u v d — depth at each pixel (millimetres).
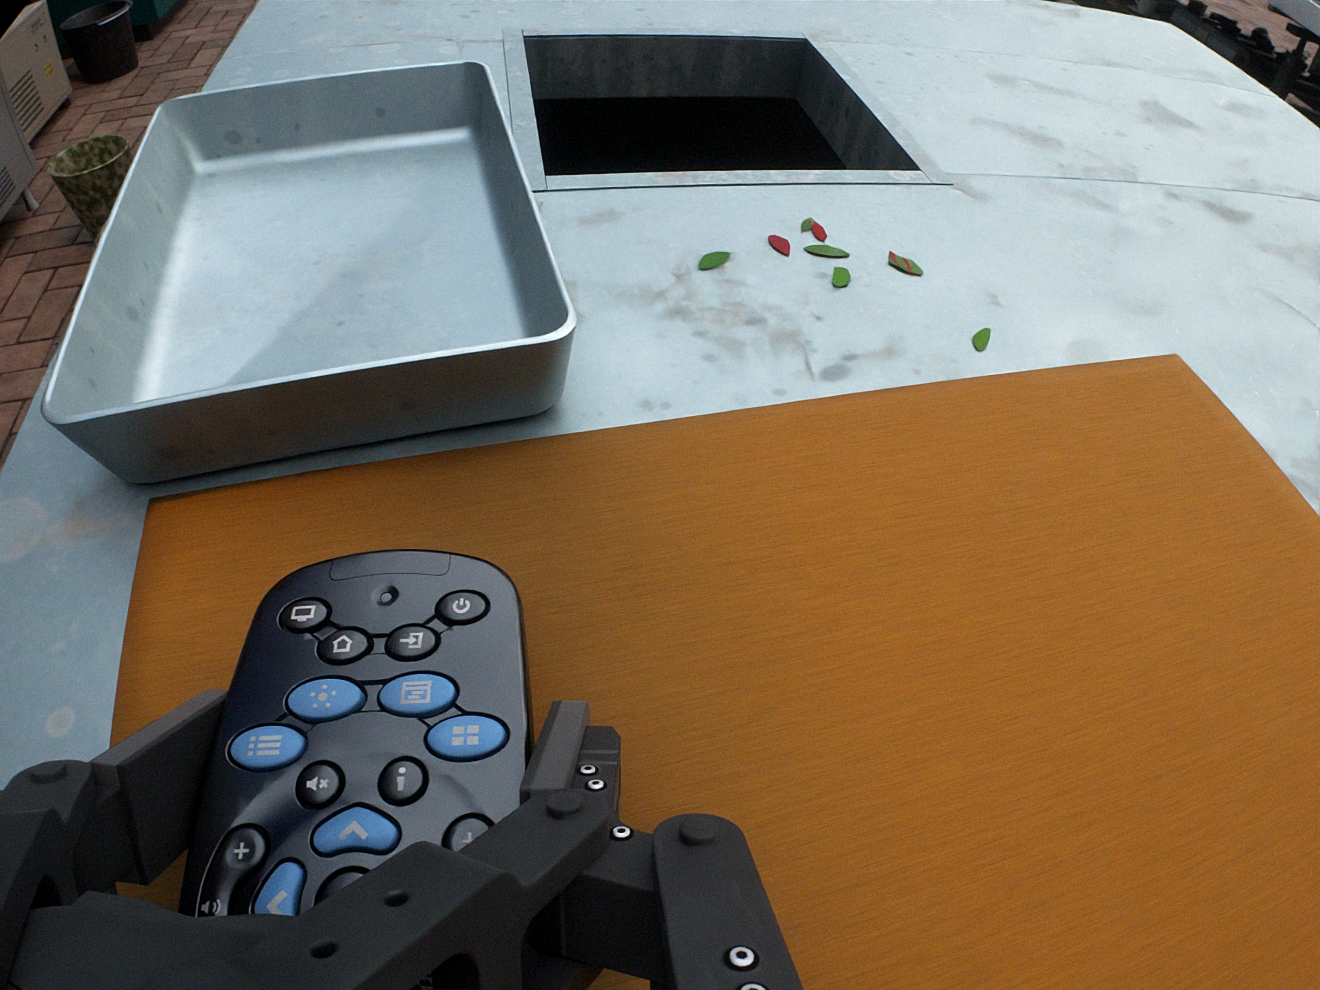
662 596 184
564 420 218
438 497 197
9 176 1642
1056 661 181
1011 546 202
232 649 165
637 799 153
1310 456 240
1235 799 161
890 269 282
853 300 267
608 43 419
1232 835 155
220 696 132
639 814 151
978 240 302
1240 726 173
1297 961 137
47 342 1495
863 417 229
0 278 1631
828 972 135
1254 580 202
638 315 251
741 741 162
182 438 177
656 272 268
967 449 224
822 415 228
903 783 159
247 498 191
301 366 220
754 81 455
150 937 67
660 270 269
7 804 85
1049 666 180
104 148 1649
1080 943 140
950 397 238
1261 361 272
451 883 72
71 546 178
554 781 106
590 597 182
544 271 216
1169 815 158
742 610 183
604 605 181
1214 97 478
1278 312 297
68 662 159
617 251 274
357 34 400
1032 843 152
